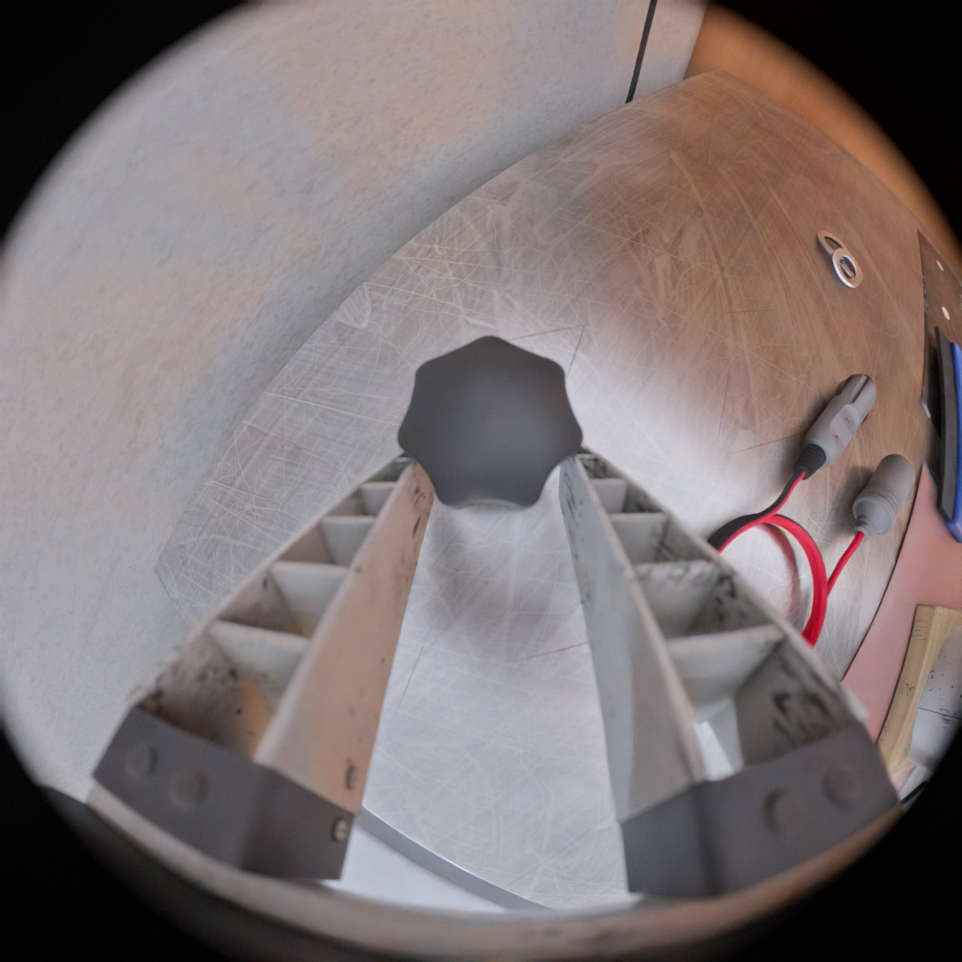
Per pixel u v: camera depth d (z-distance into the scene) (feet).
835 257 0.433
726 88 0.572
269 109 0.278
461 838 0.374
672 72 0.774
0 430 0.212
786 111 0.554
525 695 0.403
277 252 0.503
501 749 0.394
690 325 0.453
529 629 0.415
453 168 0.652
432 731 0.403
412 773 0.395
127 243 0.267
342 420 0.467
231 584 0.448
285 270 0.548
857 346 0.429
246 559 0.451
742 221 0.478
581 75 0.590
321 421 0.470
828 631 0.373
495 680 0.409
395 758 0.400
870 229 0.465
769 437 0.423
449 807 0.384
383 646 0.203
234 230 0.401
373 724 0.172
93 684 0.597
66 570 0.424
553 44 0.446
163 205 0.274
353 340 0.484
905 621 0.344
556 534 0.428
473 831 0.375
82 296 0.252
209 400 0.598
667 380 0.445
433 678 0.414
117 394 0.396
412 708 0.410
